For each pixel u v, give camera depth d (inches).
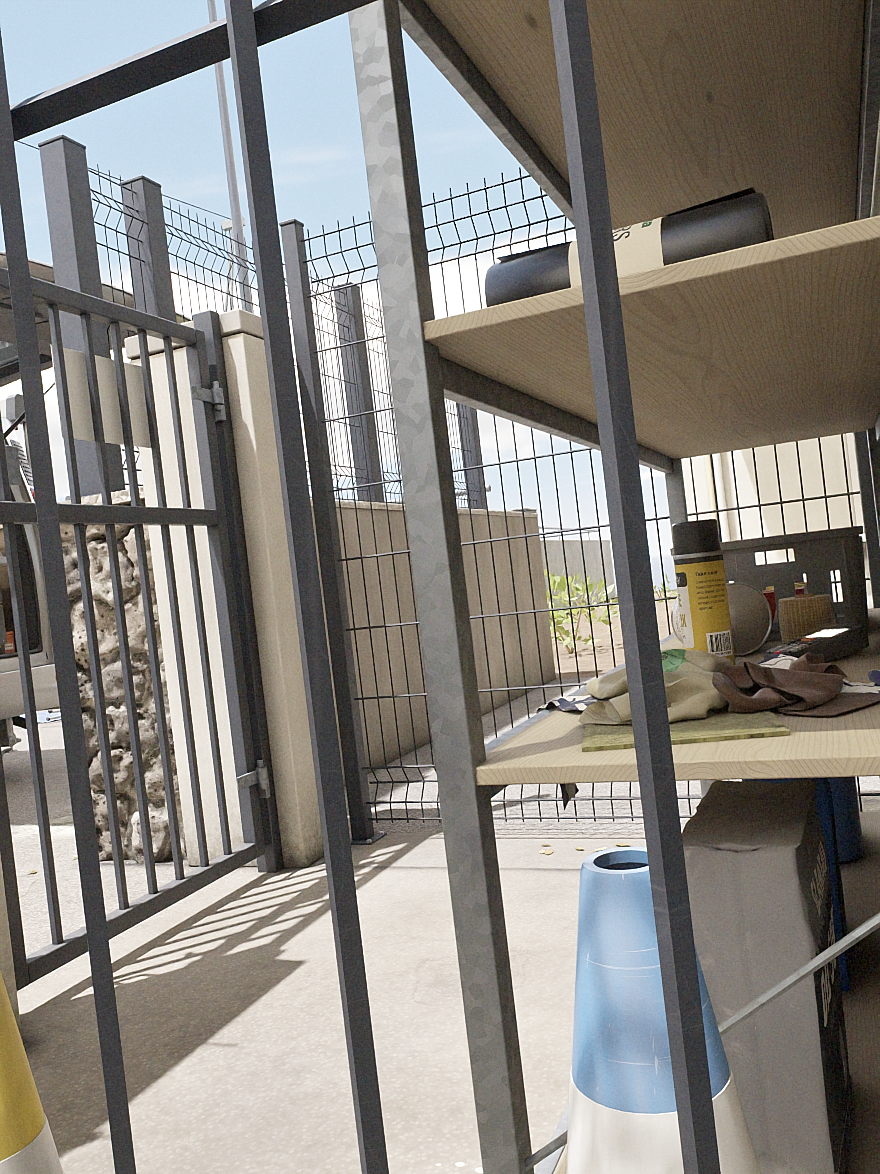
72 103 6.29
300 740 100.77
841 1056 35.08
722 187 58.75
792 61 44.25
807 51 43.50
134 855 109.09
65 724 6.31
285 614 100.65
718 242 31.91
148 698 108.83
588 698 42.69
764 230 31.32
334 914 5.60
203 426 96.47
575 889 83.05
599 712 36.85
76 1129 53.26
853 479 346.74
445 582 31.55
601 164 4.81
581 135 4.78
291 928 81.56
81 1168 49.40
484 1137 32.02
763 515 362.57
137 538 86.25
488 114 43.58
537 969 67.39
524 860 93.05
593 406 48.89
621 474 4.79
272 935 80.39
